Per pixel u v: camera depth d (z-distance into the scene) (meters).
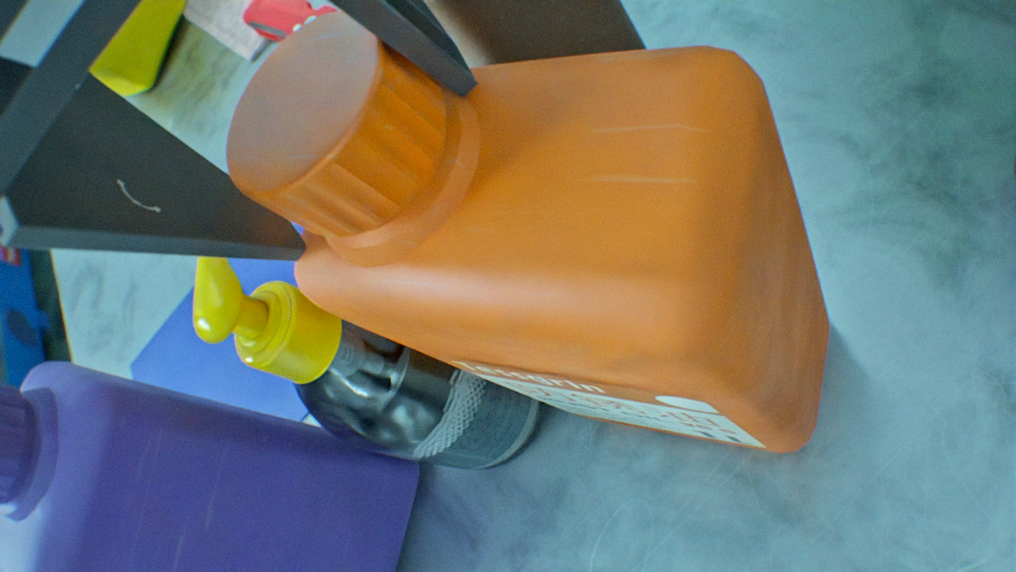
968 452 0.215
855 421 0.238
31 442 0.174
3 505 0.175
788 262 0.147
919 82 0.266
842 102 0.281
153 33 0.612
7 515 0.175
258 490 0.231
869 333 0.246
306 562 0.253
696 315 0.104
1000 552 0.199
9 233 0.079
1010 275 0.226
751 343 0.123
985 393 0.218
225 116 0.528
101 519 0.180
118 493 0.185
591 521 0.274
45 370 0.201
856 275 0.255
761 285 0.123
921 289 0.241
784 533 0.237
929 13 0.273
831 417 0.243
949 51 0.263
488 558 0.290
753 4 0.319
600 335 0.112
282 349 0.193
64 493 0.173
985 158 0.243
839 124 0.278
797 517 0.237
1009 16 0.254
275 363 0.195
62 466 0.175
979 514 0.207
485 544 0.293
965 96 0.254
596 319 0.111
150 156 0.118
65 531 0.172
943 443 0.220
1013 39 0.250
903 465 0.225
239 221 0.130
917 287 0.242
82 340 0.532
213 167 0.136
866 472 0.230
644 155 0.113
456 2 0.206
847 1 0.295
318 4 0.517
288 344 0.194
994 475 0.208
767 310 0.130
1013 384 0.214
